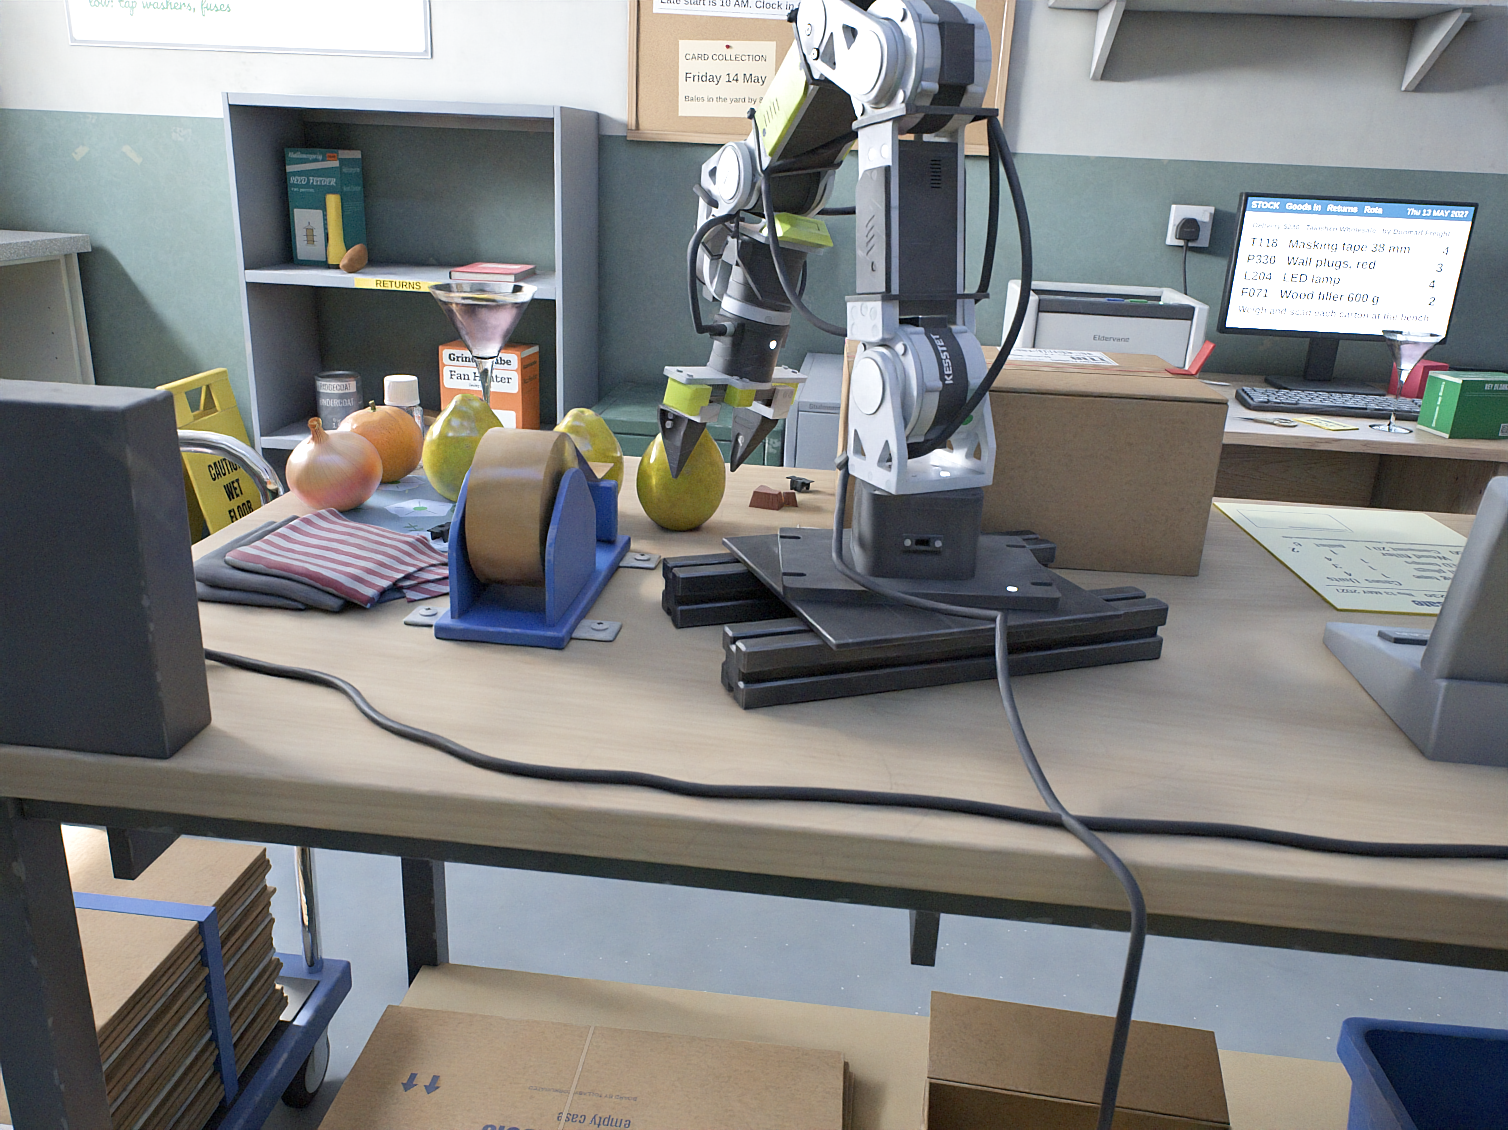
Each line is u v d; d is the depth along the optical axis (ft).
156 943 3.889
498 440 2.628
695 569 2.726
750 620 2.790
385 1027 4.325
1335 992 5.979
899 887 2.115
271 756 2.097
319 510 3.134
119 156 9.661
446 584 2.901
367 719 2.245
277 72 9.302
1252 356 9.155
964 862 1.934
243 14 9.176
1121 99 8.677
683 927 6.256
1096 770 2.176
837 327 2.762
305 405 9.799
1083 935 6.335
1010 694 2.187
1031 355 3.618
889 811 2.009
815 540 2.807
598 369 9.779
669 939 6.156
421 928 4.738
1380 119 8.526
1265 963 6.175
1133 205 8.902
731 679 2.386
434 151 9.361
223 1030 4.195
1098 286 8.588
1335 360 8.723
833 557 2.532
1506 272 8.758
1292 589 3.173
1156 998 5.879
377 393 10.066
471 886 6.520
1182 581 3.197
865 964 6.032
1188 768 2.198
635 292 9.539
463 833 2.028
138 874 2.567
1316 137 8.611
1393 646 2.541
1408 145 8.560
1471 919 1.864
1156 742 2.293
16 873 2.293
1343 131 8.579
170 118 9.514
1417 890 1.860
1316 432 7.232
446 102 8.148
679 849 1.989
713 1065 4.215
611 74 9.024
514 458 2.586
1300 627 2.908
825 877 1.974
